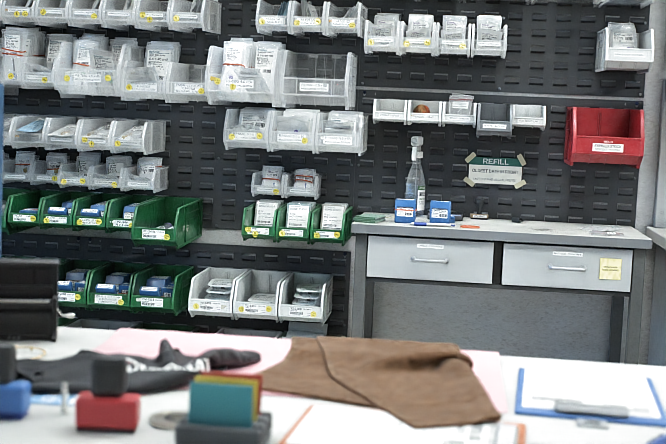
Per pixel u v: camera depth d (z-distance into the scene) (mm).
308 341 1552
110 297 3648
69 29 3870
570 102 3703
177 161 3867
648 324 3741
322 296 3586
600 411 1240
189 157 3855
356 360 1427
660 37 3659
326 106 3794
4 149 3931
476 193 3763
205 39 3814
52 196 3729
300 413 1217
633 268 3305
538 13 3695
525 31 3700
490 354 1528
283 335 3809
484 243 3342
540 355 3790
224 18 3807
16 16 3604
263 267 3865
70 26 3868
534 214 3747
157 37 3838
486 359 1509
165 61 3740
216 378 1086
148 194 3888
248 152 3837
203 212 3877
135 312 3677
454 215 3632
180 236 3589
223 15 3806
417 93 3756
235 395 1061
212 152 3856
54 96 3896
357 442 1102
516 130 3730
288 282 3724
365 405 1254
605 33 3486
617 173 3706
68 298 3664
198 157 3858
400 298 3826
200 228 3862
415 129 3767
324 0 3764
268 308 3592
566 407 1247
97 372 1108
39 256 3951
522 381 1395
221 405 1064
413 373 1391
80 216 3635
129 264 3902
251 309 3599
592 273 3314
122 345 1515
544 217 3749
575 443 1148
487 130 3468
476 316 3803
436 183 3766
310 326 3813
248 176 3842
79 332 1595
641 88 3674
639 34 3645
